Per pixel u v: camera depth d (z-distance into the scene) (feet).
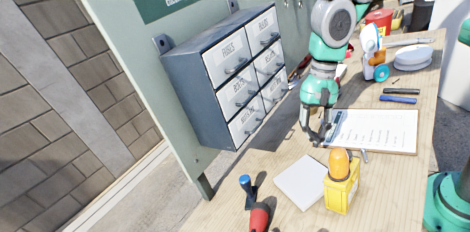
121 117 8.371
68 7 6.787
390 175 1.983
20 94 6.283
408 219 1.667
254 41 1.782
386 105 2.702
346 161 1.584
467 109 6.277
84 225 7.183
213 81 1.501
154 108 1.627
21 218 6.688
